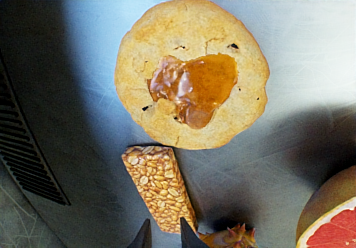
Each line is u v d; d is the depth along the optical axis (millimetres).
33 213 352
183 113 122
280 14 96
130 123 161
